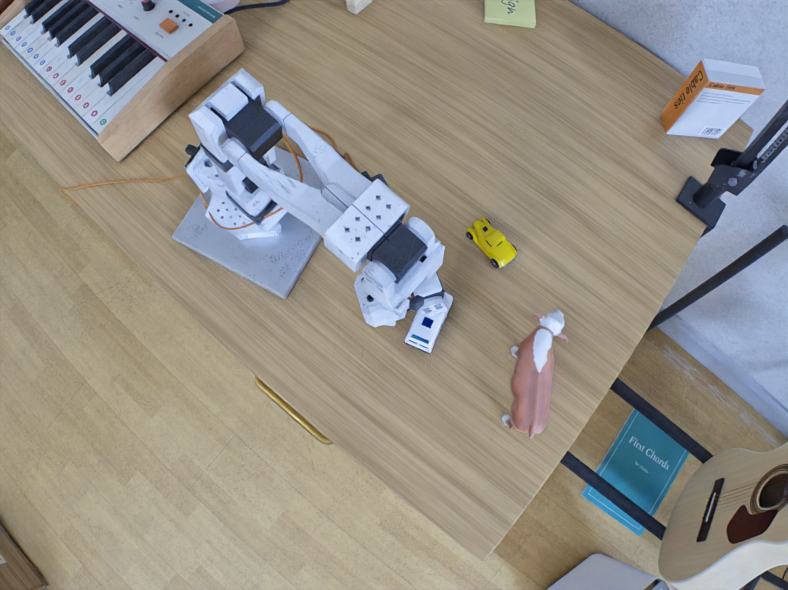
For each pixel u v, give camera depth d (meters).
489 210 0.588
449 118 0.624
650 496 1.169
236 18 0.679
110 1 0.619
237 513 1.178
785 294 0.854
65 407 1.248
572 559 1.137
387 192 0.319
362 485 1.197
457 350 0.543
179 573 1.133
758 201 0.748
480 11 0.677
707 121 0.582
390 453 0.514
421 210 0.589
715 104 0.546
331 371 0.538
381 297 0.346
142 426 1.237
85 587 1.114
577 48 0.659
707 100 0.540
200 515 1.175
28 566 1.097
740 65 0.511
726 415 1.225
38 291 1.342
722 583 0.805
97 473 1.201
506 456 0.511
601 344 0.543
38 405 1.249
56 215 1.409
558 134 0.618
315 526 1.170
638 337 0.544
